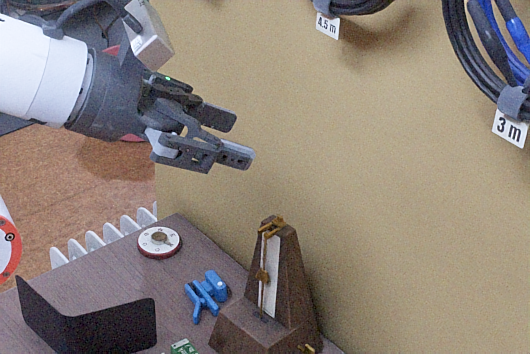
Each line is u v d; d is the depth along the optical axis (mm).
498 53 642
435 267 931
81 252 1624
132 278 1239
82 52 697
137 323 1090
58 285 1222
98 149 2962
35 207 2686
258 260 1051
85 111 699
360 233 1019
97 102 699
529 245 807
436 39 812
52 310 1057
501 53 642
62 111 692
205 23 1124
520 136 658
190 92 818
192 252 1289
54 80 678
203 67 1167
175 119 739
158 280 1237
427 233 923
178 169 1331
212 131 1209
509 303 856
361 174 979
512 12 662
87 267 1255
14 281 2402
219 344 1106
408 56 851
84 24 3766
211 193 1275
